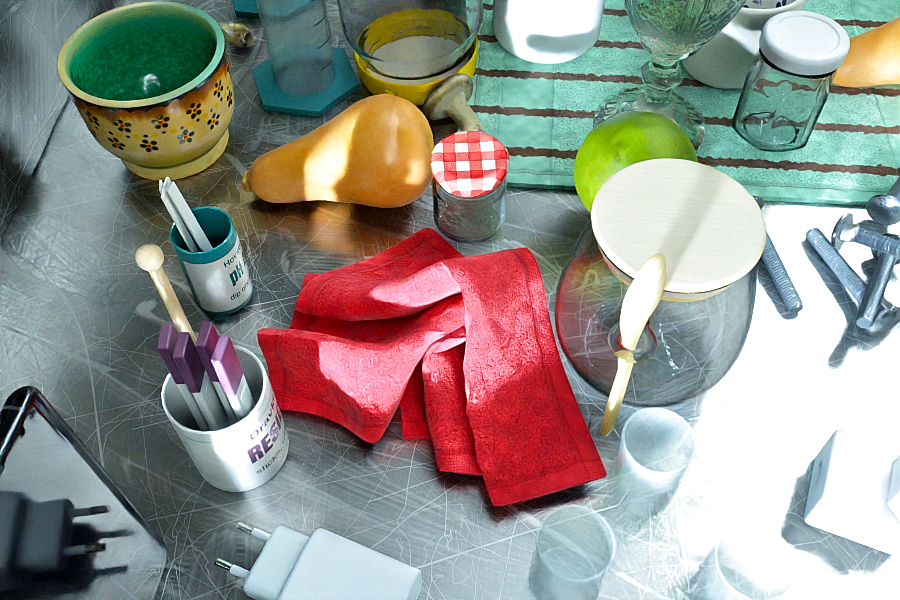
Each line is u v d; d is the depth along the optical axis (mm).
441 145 502
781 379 471
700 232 389
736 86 600
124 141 520
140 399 468
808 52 506
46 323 498
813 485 426
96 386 473
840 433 419
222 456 400
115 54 562
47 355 485
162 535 423
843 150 569
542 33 595
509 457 427
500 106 597
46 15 578
